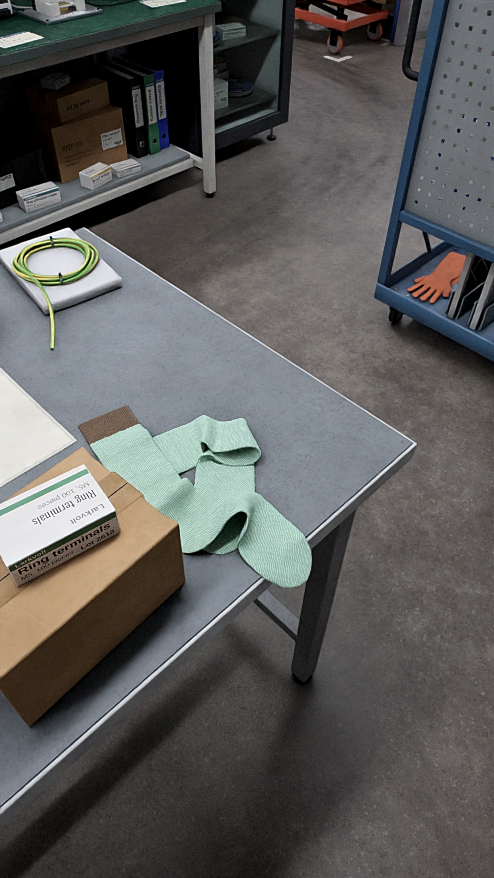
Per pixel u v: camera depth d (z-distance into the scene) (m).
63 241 1.059
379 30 4.361
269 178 2.986
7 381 0.864
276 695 1.342
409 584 1.525
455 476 1.756
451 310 2.023
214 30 2.558
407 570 1.551
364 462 0.771
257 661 1.392
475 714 1.319
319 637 1.198
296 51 4.276
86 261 1.013
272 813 1.192
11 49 1.898
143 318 0.965
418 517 1.660
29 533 0.526
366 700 1.337
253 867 1.134
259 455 0.757
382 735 1.289
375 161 3.121
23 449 0.780
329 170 3.049
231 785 1.224
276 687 1.354
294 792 1.217
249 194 2.876
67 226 2.668
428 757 1.261
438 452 1.816
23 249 1.037
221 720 1.307
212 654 1.402
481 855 1.149
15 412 0.824
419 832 1.173
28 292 0.992
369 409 1.933
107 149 2.610
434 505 1.687
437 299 2.114
